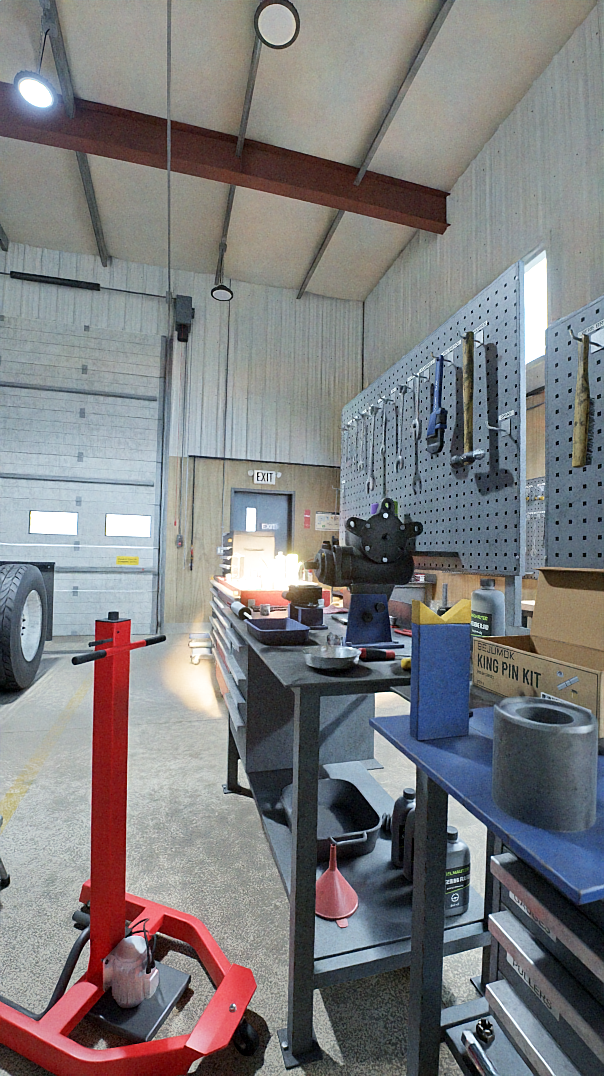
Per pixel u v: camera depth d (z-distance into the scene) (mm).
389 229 5792
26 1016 1009
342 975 1063
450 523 1496
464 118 4232
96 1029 1066
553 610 1018
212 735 2934
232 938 1360
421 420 1692
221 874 1644
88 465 6293
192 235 5995
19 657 3507
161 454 6560
